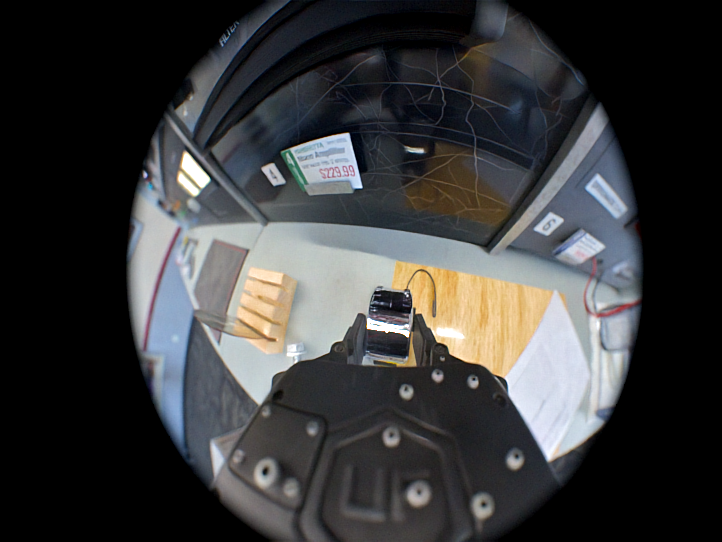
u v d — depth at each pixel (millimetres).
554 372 104
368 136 106
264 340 146
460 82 52
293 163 123
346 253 222
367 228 235
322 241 237
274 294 170
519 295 162
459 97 61
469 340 154
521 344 137
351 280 204
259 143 107
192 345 1051
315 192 157
